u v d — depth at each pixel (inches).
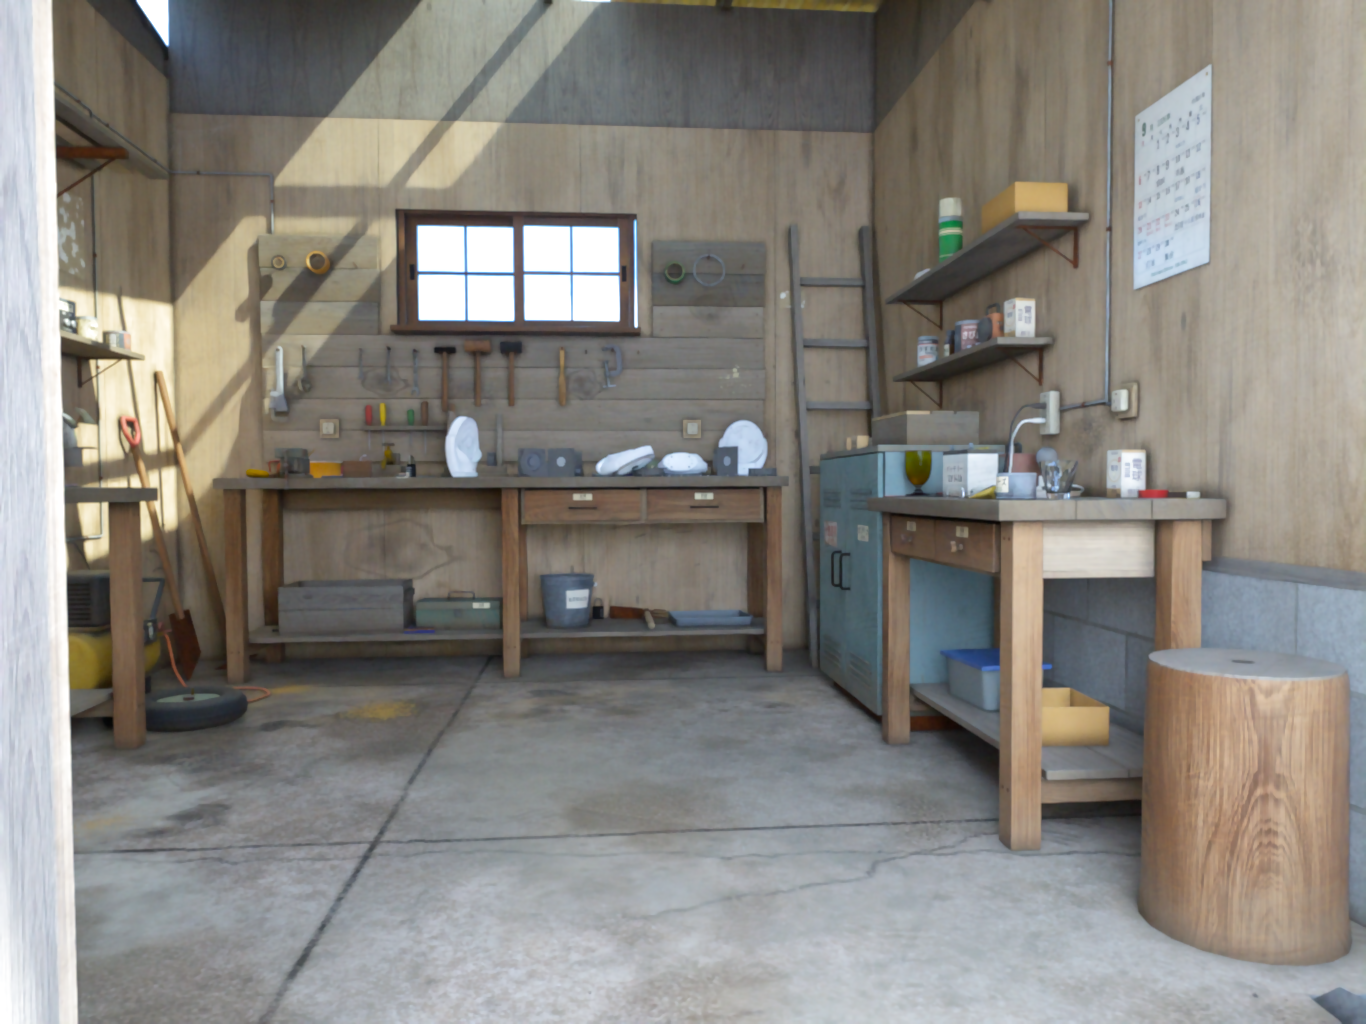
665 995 59.19
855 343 179.76
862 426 187.18
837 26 184.65
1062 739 90.10
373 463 179.26
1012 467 112.92
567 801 96.21
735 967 62.62
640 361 182.22
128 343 142.65
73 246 141.84
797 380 177.47
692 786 100.87
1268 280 77.06
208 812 93.50
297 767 108.61
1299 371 73.77
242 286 176.20
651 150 181.87
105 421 150.93
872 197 185.80
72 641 124.42
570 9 180.17
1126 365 97.79
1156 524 85.77
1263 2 77.39
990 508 82.00
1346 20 68.89
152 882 76.74
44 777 13.95
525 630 166.54
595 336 182.05
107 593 130.01
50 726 14.11
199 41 174.60
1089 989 59.65
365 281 177.31
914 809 93.29
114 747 116.56
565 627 168.80
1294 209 74.14
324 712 135.60
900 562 116.24
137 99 162.35
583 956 64.23
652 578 184.56
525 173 179.93
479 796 97.93
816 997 58.90
